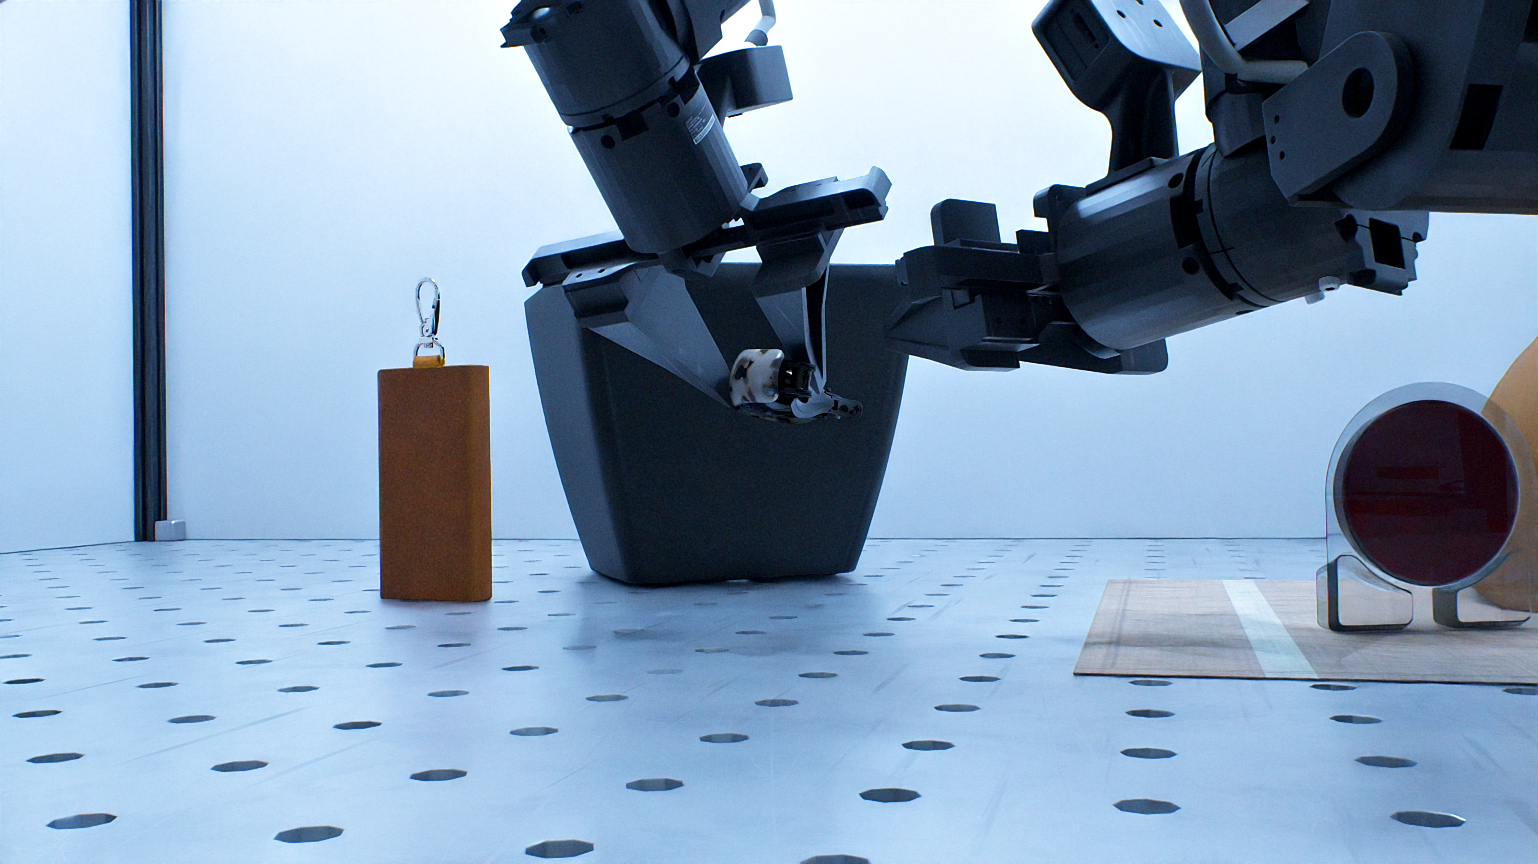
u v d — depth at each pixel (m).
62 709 0.415
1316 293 0.465
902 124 1.143
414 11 1.254
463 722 0.384
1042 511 1.111
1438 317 1.040
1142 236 0.476
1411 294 1.045
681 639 0.548
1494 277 1.031
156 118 1.311
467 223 1.238
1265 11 0.432
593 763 0.330
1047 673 0.450
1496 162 0.363
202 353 1.304
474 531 0.702
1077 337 0.528
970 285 0.496
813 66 1.162
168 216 1.315
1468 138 0.364
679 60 0.571
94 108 1.260
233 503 1.294
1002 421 1.120
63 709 0.415
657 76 0.561
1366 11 0.384
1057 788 0.298
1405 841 0.254
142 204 1.304
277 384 1.284
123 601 0.737
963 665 0.469
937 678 0.444
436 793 0.303
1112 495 1.098
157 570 0.945
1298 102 0.403
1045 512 1.110
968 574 0.809
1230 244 0.452
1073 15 0.508
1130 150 0.506
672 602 0.685
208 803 0.298
